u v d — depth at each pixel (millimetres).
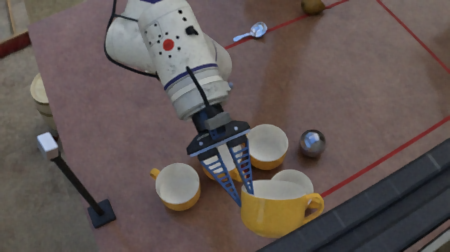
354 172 1099
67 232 1893
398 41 1341
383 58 1303
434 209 171
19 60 2484
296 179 1064
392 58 1302
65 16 1462
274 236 663
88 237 1879
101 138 1183
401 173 181
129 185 1103
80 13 1466
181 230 1033
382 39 1347
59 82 1299
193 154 695
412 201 180
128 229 1038
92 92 1271
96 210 1014
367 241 166
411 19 1395
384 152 1126
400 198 177
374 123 1177
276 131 1111
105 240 1024
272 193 749
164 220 1049
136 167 1130
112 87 1278
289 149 1143
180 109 688
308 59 1309
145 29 702
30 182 2037
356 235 174
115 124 1206
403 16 1403
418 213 170
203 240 1018
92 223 1048
